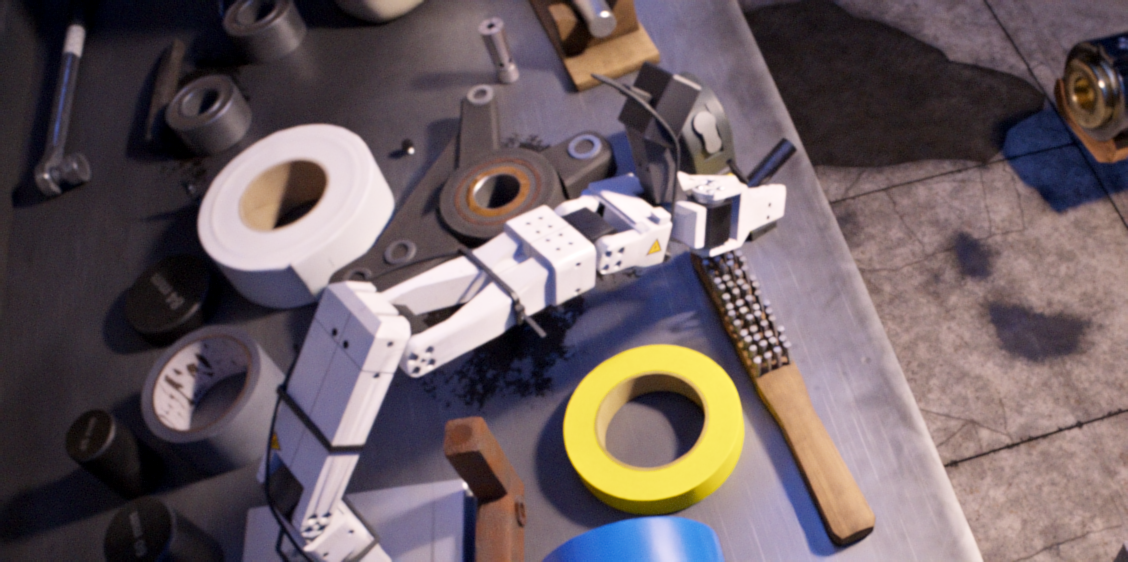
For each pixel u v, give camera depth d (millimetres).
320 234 770
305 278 779
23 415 778
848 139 2038
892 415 759
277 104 904
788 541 723
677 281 808
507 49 869
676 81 601
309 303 809
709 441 725
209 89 870
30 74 941
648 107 602
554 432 758
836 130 2048
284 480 575
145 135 871
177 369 743
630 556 594
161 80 897
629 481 715
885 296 1884
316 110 898
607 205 642
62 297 824
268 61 926
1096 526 1707
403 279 768
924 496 735
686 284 807
